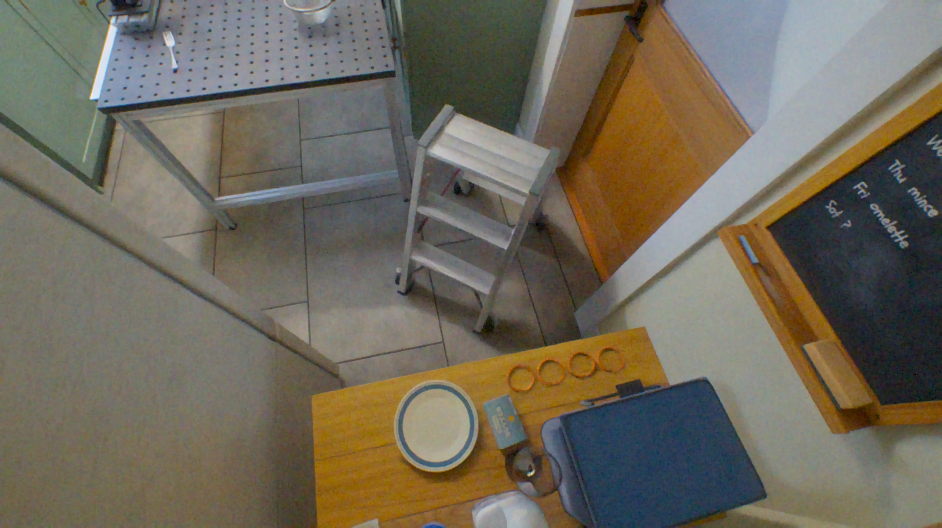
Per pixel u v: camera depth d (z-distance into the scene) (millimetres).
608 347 938
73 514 389
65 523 380
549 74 1601
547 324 1771
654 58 1304
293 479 947
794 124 672
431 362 1690
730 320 911
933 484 582
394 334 1741
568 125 1866
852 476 698
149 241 577
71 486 392
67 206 449
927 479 589
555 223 2006
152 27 1385
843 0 776
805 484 793
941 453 566
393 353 1705
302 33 1394
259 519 751
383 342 1725
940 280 522
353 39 1384
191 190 1649
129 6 1365
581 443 663
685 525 788
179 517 537
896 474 628
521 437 818
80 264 450
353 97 2377
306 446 1076
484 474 823
